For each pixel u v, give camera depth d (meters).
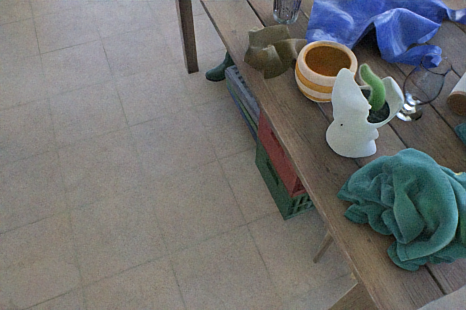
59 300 1.374
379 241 0.729
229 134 1.780
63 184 1.628
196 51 1.879
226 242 1.498
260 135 1.469
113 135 1.769
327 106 0.908
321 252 1.338
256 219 1.552
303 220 1.552
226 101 1.888
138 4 2.292
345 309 0.896
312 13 1.088
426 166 0.667
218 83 1.953
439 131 0.872
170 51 2.076
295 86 0.942
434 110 0.906
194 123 1.812
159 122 1.813
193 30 1.769
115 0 2.310
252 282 1.416
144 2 2.303
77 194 1.603
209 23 2.205
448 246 0.671
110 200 1.590
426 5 1.064
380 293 0.677
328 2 1.114
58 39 2.117
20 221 1.535
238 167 1.683
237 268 1.443
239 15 1.087
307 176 0.804
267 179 1.577
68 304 1.367
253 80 0.951
